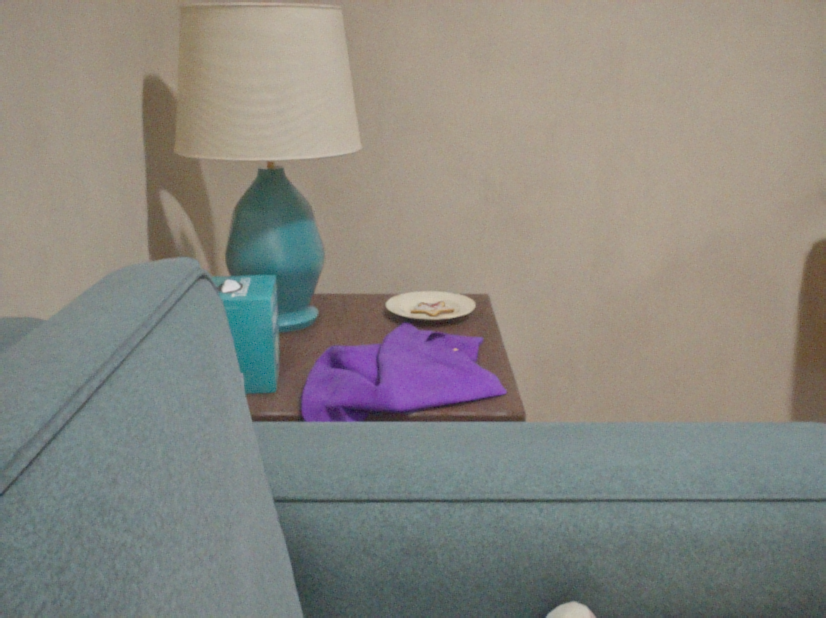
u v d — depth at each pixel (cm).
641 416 184.8
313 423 87.0
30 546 30.4
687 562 76.0
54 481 33.4
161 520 38.9
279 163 166.0
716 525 75.7
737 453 80.6
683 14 157.5
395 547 75.5
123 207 112.9
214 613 44.2
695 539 75.5
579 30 158.3
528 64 160.2
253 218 120.0
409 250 172.0
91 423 37.9
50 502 32.5
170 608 38.2
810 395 183.5
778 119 164.0
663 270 173.9
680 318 177.4
